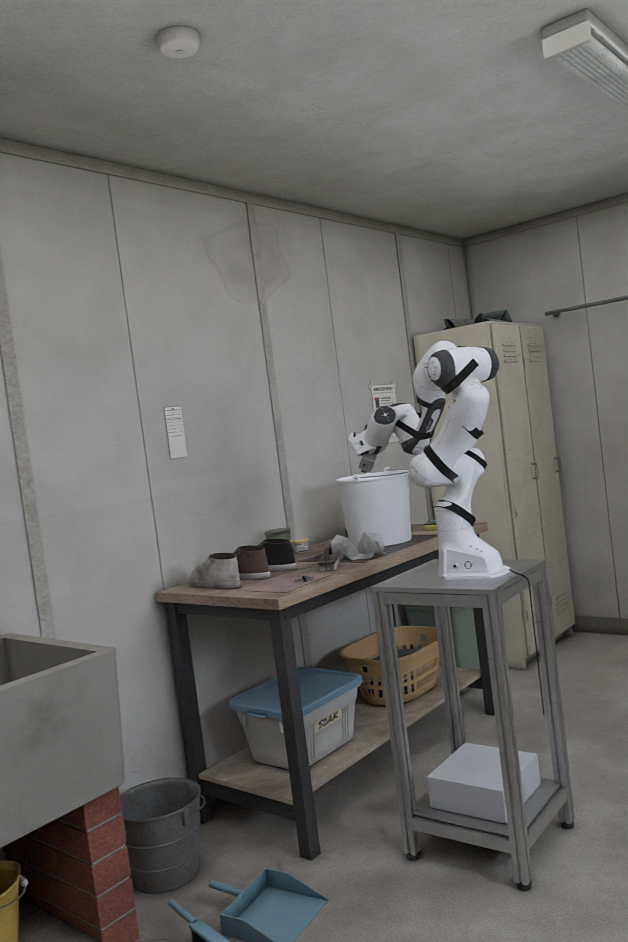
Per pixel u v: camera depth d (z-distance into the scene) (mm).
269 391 3346
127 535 2737
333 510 3626
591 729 3217
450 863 2387
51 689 1859
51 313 2565
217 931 2197
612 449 4338
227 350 3170
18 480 2437
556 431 4530
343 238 3827
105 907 1997
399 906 2207
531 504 4145
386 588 2367
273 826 2747
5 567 2386
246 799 2678
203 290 3091
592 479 4428
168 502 2886
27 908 2181
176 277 2988
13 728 1783
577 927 2027
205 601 2631
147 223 2897
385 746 3304
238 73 2230
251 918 2232
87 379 2654
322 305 3665
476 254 4719
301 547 3267
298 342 3514
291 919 2207
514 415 4060
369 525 3163
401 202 3771
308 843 2495
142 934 2227
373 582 2857
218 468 3089
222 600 2576
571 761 2956
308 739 2722
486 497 4064
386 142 2932
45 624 2469
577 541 4526
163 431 2890
